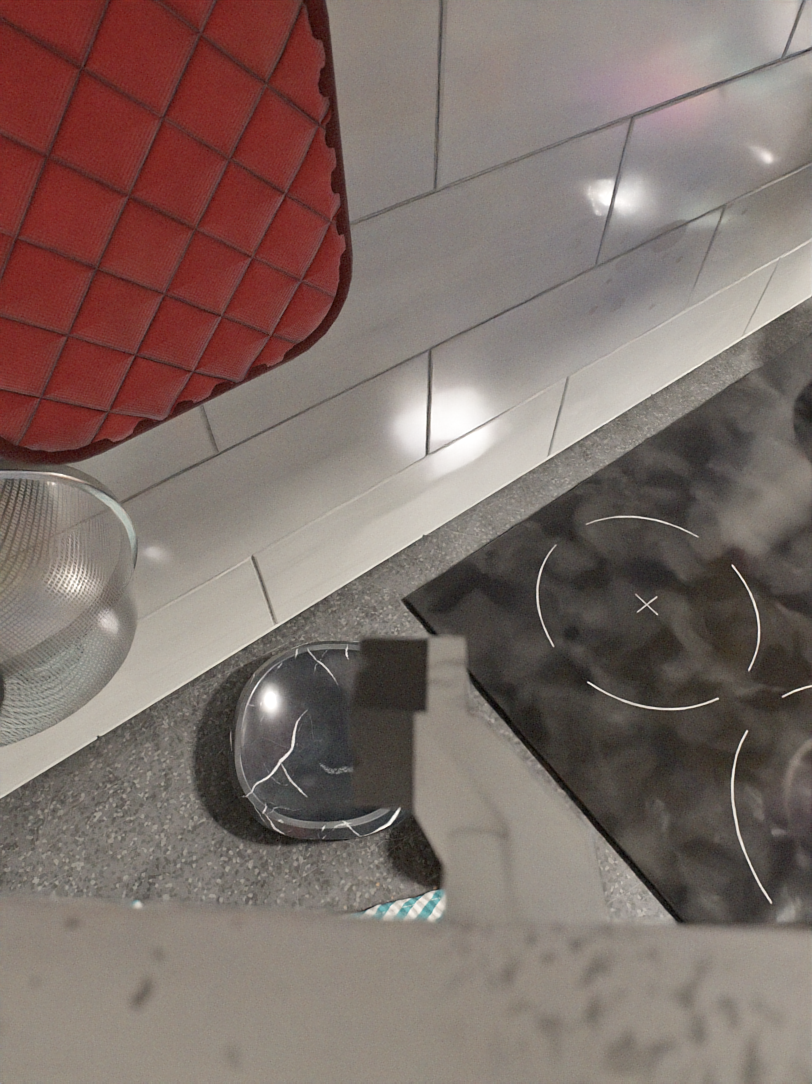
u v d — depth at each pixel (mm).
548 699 508
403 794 89
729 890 434
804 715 502
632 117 404
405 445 486
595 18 335
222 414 360
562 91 354
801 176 586
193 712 505
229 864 445
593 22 336
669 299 587
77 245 194
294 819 432
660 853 446
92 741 492
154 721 501
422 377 445
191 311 231
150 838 454
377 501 513
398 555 588
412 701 83
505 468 610
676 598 559
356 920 51
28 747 449
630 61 370
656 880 437
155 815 463
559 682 516
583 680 517
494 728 500
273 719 484
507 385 517
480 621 546
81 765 482
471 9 291
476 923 51
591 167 409
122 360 227
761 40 427
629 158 425
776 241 643
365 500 502
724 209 543
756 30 417
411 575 576
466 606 554
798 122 522
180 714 504
